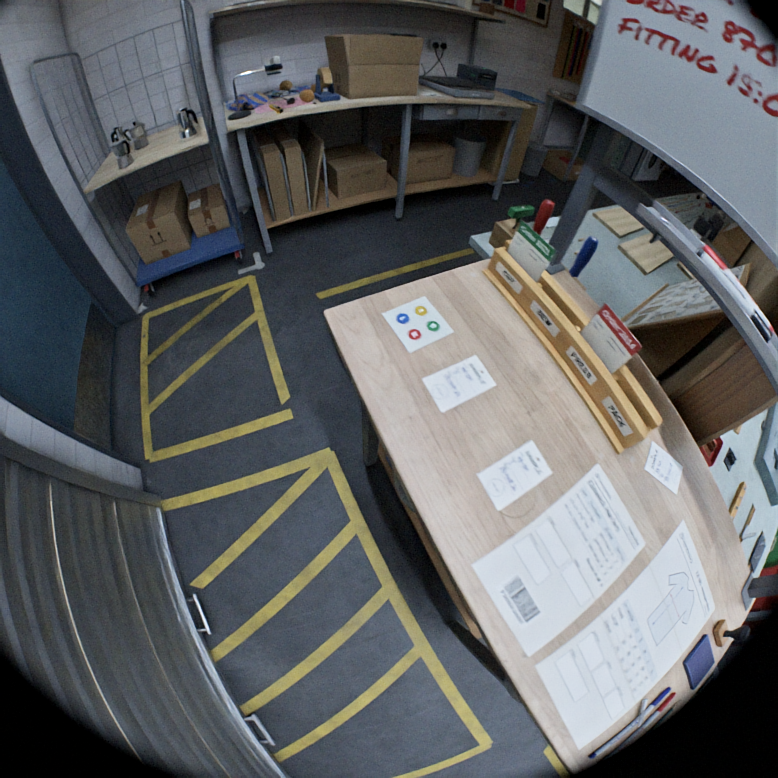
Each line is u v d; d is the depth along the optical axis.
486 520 0.278
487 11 1.346
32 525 0.354
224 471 1.139
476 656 0.486
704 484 0.251
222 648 0.665
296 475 1.151
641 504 0.261
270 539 0.985
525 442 0.330
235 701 0.498
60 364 0.928
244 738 0.347
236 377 1.411
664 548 0.214
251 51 1.382
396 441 0.336
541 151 2.537
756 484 0.304
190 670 0.490
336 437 1.256
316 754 0.355
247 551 0.945
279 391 1.376
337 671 0.654
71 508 0.528
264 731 0.406
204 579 0.846
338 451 1.219
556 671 0.149
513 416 0.351
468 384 0.378
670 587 0.175
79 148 1.062
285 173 1.609
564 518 0.269
